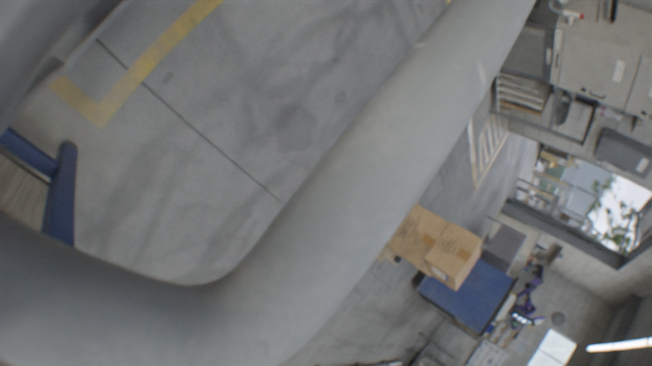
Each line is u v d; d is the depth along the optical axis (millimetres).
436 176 2199
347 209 75
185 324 60
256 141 1022
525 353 4825
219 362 61
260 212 1165
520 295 4943
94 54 575
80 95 589
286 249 75
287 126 1086
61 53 432
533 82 1994
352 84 1219
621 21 1114
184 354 56
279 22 885
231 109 908
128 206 790
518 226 4835
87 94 601
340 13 1024
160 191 848
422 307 3812
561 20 1339
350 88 1221
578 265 4335
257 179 1091
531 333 4978
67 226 354
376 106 85
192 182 914
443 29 89
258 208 1150
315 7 945
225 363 62
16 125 491
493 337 5309
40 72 243
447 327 5923
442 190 2409
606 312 4295
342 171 79
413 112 80
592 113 1647
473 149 2579
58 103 555
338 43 1079
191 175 903
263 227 1208
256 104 961
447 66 83
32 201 439
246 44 847
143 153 768
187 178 897
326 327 2011
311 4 929
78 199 674
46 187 455
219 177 977
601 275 3919
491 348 5223
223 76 843
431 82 82
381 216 77
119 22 584
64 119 581
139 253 868
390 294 2613
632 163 1965
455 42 85
